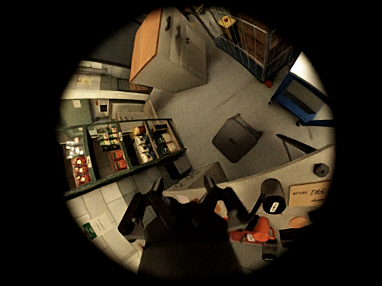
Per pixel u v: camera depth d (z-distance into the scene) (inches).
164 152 51.15
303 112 16.02
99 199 24.55
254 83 28.68
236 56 23.85
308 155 7.14
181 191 24.99
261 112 30.37
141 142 41.31
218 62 34.27
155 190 4.51
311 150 8.35
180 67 25.54
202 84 41.79
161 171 54.42
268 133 30.48
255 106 31.22
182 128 58.07
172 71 27.99
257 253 11.14
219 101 40.01
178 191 26.01
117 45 32.82
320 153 5.82
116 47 33.62
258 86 28.13
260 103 29.67
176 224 2.47
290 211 8.72
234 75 32.35
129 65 52.63
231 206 3.57
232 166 43.43
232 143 23.17
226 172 46.15
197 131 51.64
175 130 62.48
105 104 56.47
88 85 34.06
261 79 21.84
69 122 42.45
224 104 38.99
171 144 56.02
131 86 60.13
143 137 43.01
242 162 39.89
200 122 49.10
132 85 60.27
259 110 30.66
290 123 24.16
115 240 20.22
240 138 21.61
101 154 32.82
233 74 32.44
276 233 10.16
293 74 7.79
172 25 16.85
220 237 2.13
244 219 2.56
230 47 24.11
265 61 12.93
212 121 44.77
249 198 13.21
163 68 25.20
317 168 5.87
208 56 35.87
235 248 15.38
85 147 20.47
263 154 33.29
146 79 31.44
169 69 26.35
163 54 18.97
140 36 20.40
